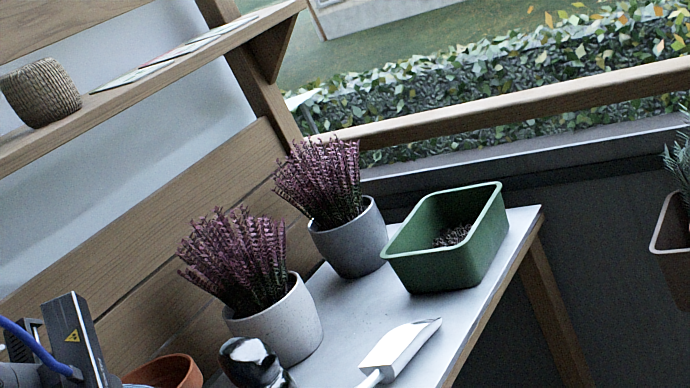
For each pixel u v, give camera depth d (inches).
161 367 41.12
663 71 45.88
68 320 25.92
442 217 52.98
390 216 61.54
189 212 47.47
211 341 47.77
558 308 55.38
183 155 50.74
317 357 45.06
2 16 38.70
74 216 43.50
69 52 44.44
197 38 47.64
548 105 49.76
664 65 46.63
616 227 54.26
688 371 59.18
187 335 46.24
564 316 56.17
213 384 46.54
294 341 44.33
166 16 50.88
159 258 45.16
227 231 42.71
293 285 46.33
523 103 50.38
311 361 44.89
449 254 44.59
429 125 54.04
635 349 59.90
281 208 54.62
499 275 46.15
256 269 42.82
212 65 53.89
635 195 52.27
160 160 49.09
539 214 52.26
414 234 50.17
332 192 50.57
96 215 44.70
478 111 52.01
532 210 52.45
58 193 42.83
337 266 52.08
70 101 36.56
